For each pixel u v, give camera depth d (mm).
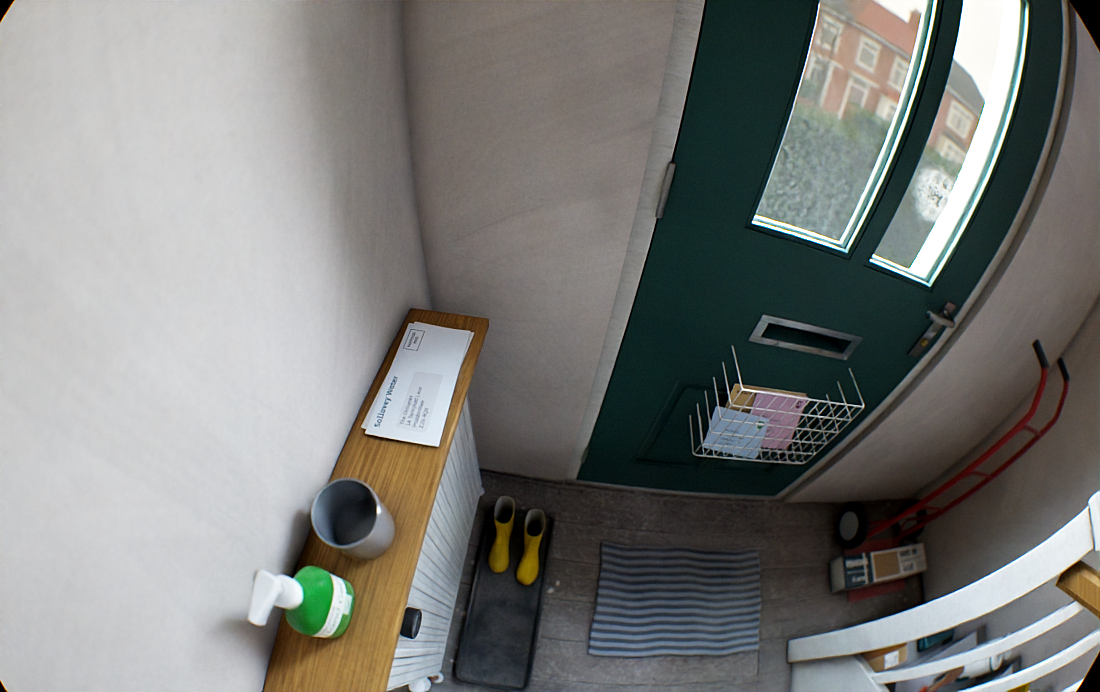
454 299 793
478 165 571
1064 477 362
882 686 488
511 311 796
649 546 1245
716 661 958
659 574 1179
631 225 614
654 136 521
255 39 192
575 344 841
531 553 1153
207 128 188
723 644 993
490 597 1108
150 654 128
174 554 193
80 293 114
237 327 280
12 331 60
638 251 680
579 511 1338
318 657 310
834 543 1221
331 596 310
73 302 109
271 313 326
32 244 68
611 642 1020
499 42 422
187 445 224
